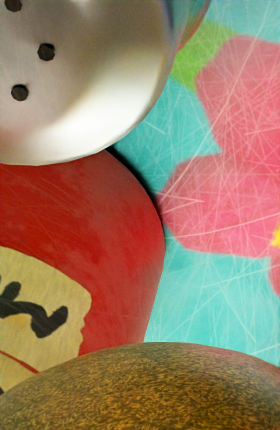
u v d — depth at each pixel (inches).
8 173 9.65
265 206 10.50
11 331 8.48
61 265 9.16
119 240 9.80
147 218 10.33
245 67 9.68
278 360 11.60
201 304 11.34
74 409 4.17
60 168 9.84
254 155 10.19
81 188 9.80
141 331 9.95
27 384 4.63
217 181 10.43
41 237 9.24
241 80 9.76
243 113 9.95
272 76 9.69
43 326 8.67
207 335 11.57
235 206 10.56
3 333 8.44
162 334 11.67
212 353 4.57
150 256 10.25
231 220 10.66
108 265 9.54
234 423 3.99
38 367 8.42
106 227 9.74
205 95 9.91
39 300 8.80
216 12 9.43
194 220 10.74
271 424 4.05
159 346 4.67
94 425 4.03
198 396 4.11
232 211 10.60
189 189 10.54
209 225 10.74
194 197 10.58
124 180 10.22
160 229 10.57
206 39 9.59
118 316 9.44
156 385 4.18
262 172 10.28
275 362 11.62
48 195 9.57
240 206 10.55
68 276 9.13
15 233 9.17
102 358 4.59
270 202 10.46
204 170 10.38
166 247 10.99
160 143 10.29
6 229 9.18
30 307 8.71
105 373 4.39
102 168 10.10
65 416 4.14
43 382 4.54
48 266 9.05
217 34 9.55
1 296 8.66
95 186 9.91
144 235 10.20
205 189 10.50
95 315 9.15
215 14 9.44
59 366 4.74
